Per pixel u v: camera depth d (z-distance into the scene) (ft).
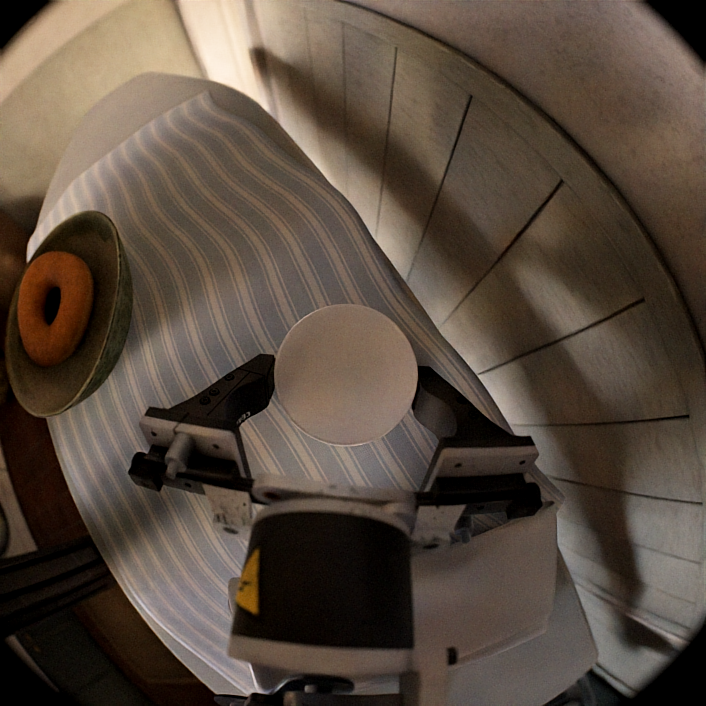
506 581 0.526
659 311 0.424
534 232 0.718
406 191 1.208
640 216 0.399
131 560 0.635
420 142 0.916
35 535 3.022
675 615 0.324
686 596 0.305
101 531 0.651
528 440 0.382
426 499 0.378
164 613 0.596
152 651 2.643
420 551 0.338
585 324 0.699
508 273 0.924
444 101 0.686
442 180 0.959
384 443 0.718
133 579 0.619
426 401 0.530
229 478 0.365
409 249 1.514
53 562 0.590
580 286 0.656
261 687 0.346
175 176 0.906
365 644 0.174
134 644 2.640
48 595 0.427
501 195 0.752
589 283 0.621
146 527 0.665
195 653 0.560
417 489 0.692
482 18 0.379
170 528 0.668
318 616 0.190
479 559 0.522
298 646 0.166
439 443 0.390
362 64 0.842
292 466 0.708
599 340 0.669
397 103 0.865
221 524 0.321
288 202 0.860
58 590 0.490
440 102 0.702
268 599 0.208
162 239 0.848
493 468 0.377
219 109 0.984
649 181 0.332
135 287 0.816
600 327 0.647
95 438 0.718
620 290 0.532
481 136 0.670
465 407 0.490
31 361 0.637
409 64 0.675
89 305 0.679
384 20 0.569
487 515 0.670
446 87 0.638
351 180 1.638
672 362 0.439
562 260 0.674
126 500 0.681
